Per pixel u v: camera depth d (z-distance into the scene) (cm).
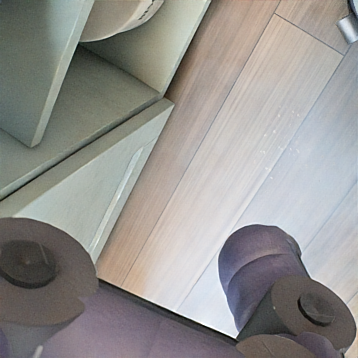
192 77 82.2
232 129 83.2
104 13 62.2
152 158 90.7
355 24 59.1
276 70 76.8
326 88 74.9
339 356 5.3
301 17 72.2
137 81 72.9
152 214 95.3
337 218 82.2
